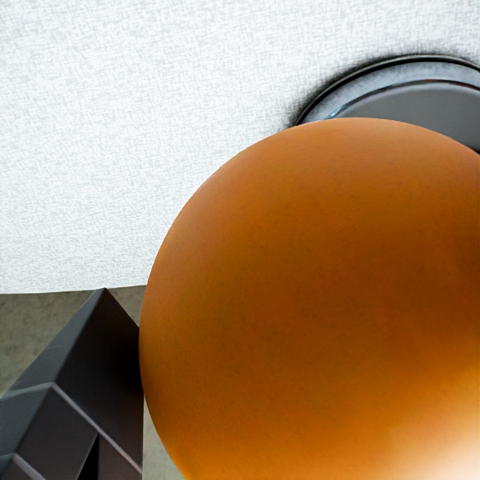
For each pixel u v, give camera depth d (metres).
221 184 0.091
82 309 0.103
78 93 0.216
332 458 0.078
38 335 0.371
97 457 0.096
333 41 0.208
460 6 0.201
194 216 0.091
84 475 0.096
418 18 0.204
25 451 0.086
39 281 0.295
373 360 0.076
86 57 0.206
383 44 0.210
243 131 0.234
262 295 0.080
